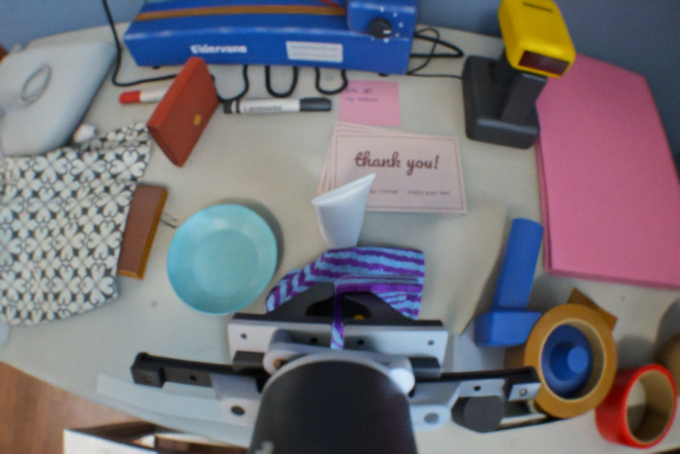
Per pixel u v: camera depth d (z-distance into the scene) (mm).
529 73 328
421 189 418
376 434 94
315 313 197
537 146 432
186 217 417
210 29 430
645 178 409
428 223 407
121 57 526
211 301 373
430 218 409
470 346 355
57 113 429
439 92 473
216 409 341
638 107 455
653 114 451
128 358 360
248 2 446
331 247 375
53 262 377
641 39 451
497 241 397
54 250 382
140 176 437
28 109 426
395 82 479
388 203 413
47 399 1003
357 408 102
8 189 361
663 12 385
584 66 482
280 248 401
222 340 367
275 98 474
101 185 417
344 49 441
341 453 85
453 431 328
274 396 115
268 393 121
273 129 456
